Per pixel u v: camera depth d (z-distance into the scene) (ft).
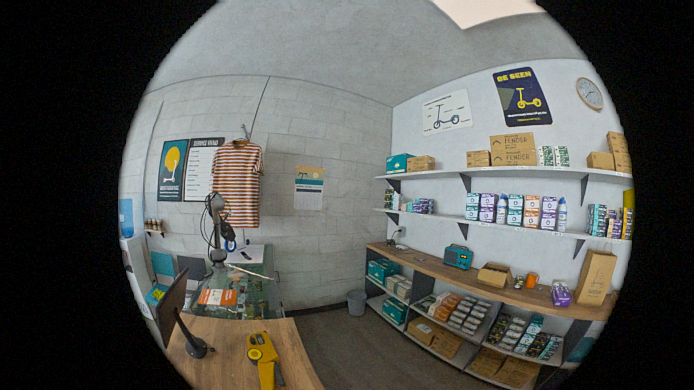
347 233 6.154
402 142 6.459
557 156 1.568
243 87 3.285
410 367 3.030
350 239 6.239
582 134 1.132
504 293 2.320
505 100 2.865
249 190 3.371
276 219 4.662
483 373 1.884
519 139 2.253
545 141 2.168
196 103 2.217
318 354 3.325
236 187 3.155
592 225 0.909
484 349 2.461
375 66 4.063
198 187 2.922
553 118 1.796
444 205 4.892
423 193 5.603
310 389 0.682
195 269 2.604
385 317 5.292
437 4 1.239
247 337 0.968
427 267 4.130
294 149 4.816
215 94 2.655
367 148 6.378
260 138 4.093
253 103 3.689
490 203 2.937
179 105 1.650
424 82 4.684
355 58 3.650
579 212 1.487
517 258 2.873
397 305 5.186
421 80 4.594
